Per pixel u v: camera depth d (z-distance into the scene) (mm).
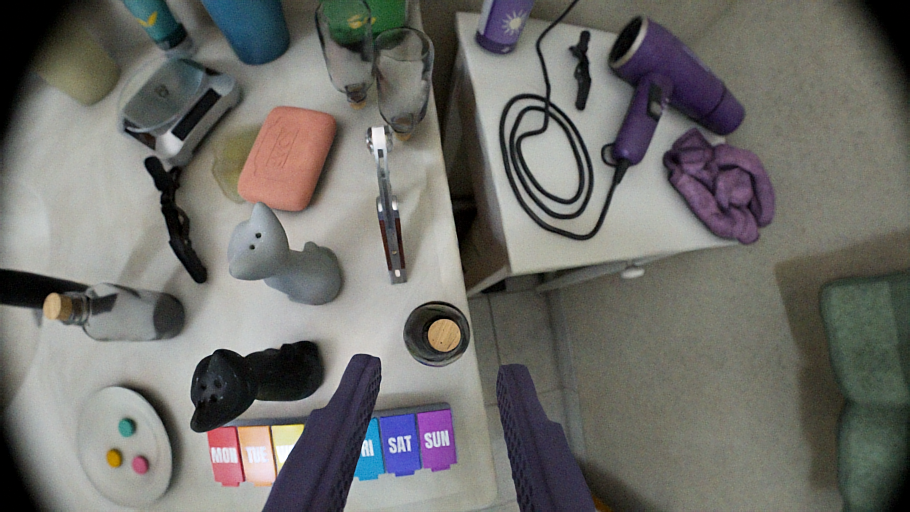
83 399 167
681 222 335
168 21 187
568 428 1071
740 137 378
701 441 509
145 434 174
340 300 229
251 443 175
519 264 283
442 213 255
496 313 1096
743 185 308
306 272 180
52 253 178
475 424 230
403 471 192
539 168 306
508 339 1088
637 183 331
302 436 73
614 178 311
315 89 255
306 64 258
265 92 245
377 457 191
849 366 217
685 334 549
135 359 185
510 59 329
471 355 239
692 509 516
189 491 176
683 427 557
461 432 228
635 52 299
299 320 220
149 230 204
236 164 229
